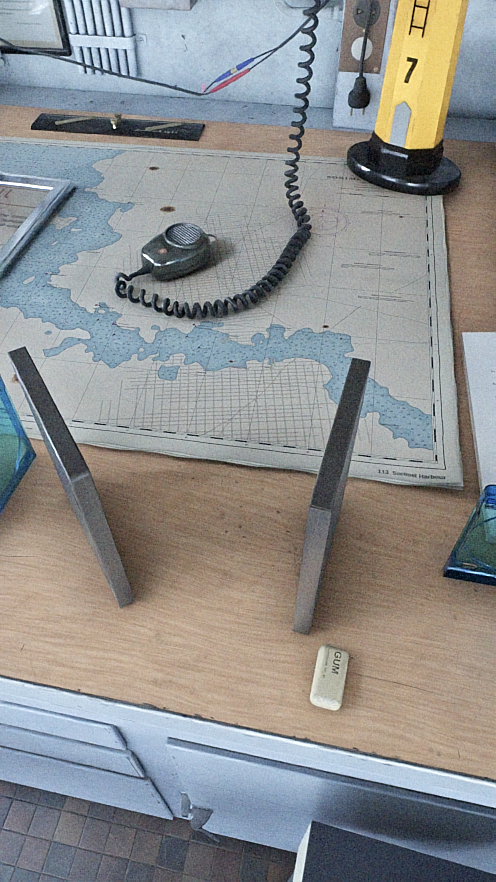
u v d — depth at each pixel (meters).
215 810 0.967
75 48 1.129
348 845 0.583
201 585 0.537
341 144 1.046
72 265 0.832
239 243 0.857
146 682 0.486
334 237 0.862
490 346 0.710
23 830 1.277
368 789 0.645
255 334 0.736
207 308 0.756
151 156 1.021
